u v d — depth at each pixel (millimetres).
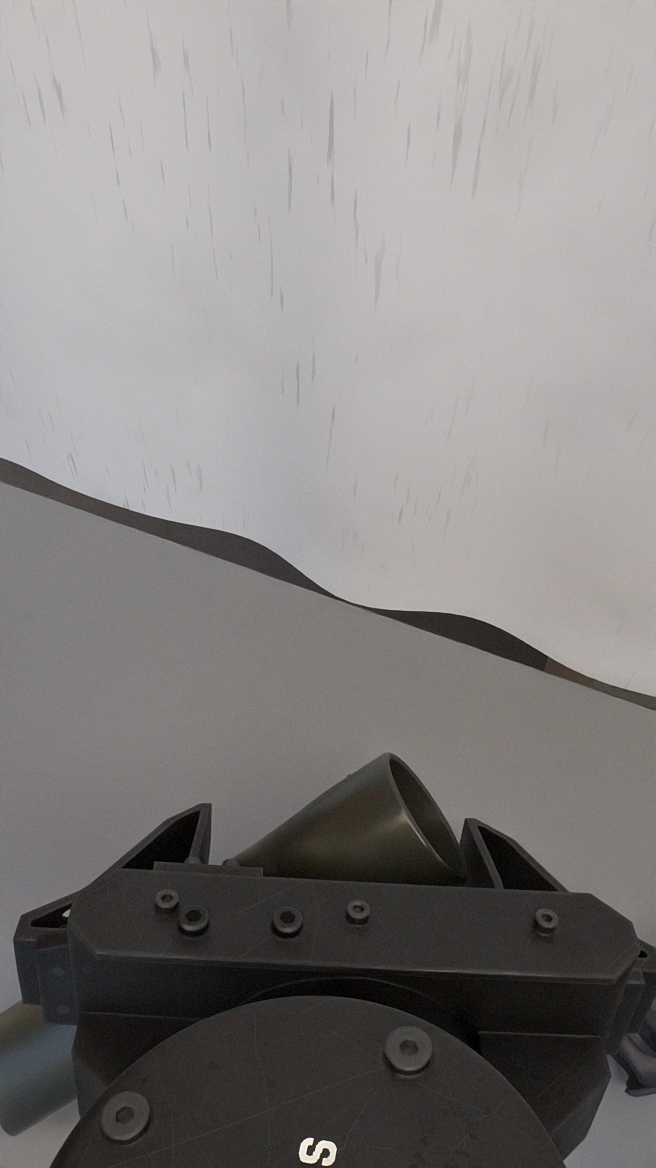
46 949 206
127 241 317
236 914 183
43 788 358
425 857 230
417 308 282
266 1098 109
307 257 286
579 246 256
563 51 217
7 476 1504
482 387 304
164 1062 114
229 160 279
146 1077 112
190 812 252
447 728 377
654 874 344
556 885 236
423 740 374
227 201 292
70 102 280
